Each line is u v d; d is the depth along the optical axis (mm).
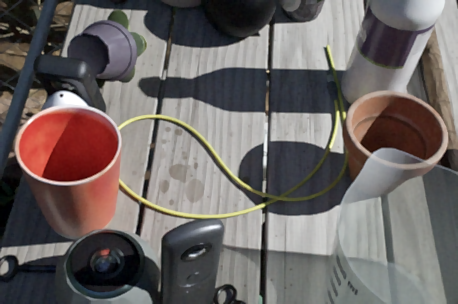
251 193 628
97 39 600
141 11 768
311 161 657
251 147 662
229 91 705
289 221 613
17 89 755
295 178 643
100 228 577
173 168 637
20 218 592
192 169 639
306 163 655
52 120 543
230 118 682
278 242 599
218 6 708
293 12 770
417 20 597
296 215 618
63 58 565
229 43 749
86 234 521
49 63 561
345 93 704
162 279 493
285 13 784
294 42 759
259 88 711
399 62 640
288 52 748
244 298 563
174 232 450
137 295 496
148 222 600
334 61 745
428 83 717
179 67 720
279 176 643
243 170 644
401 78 662
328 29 777
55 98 564
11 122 726
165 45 740
